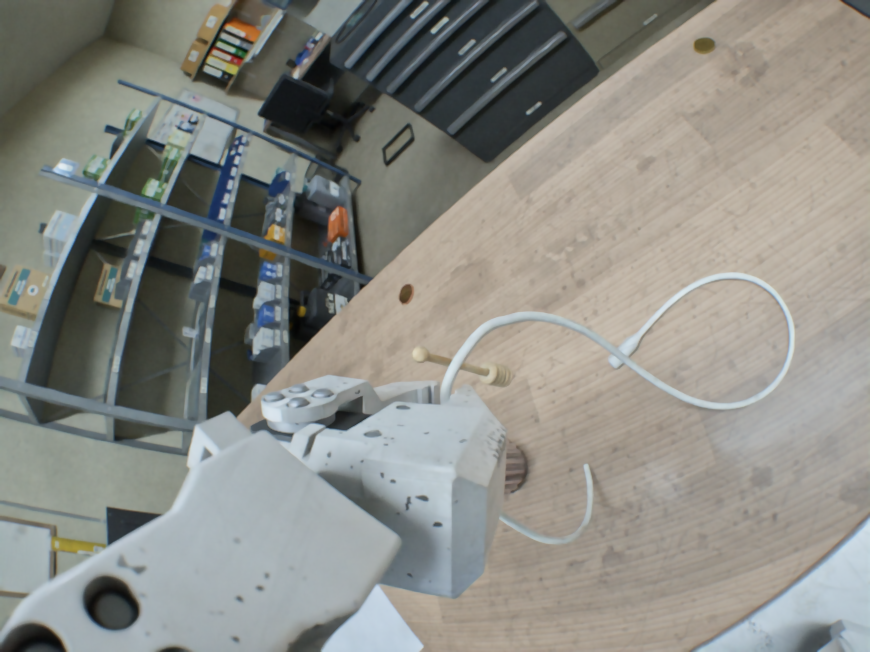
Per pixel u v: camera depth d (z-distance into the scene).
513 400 0.345
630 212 0.296
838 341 0.152
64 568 0.803
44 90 1.418
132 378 1.417
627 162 0.304
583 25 1.185
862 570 0.099
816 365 0.163
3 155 1.131
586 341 0.306
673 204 0.266
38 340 0.877
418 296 0.478
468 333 0.405
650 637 0.190
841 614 0.098
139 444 1.299
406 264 0.512
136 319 1.549
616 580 0.229
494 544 0.317
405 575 0.077
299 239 2.650
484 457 0.083
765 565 0.152
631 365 0.210
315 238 2.774
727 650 0.141
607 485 0.261
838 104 0.150
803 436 0.160
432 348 0.439
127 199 1.347
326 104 2.777
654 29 1.176
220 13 2.130
